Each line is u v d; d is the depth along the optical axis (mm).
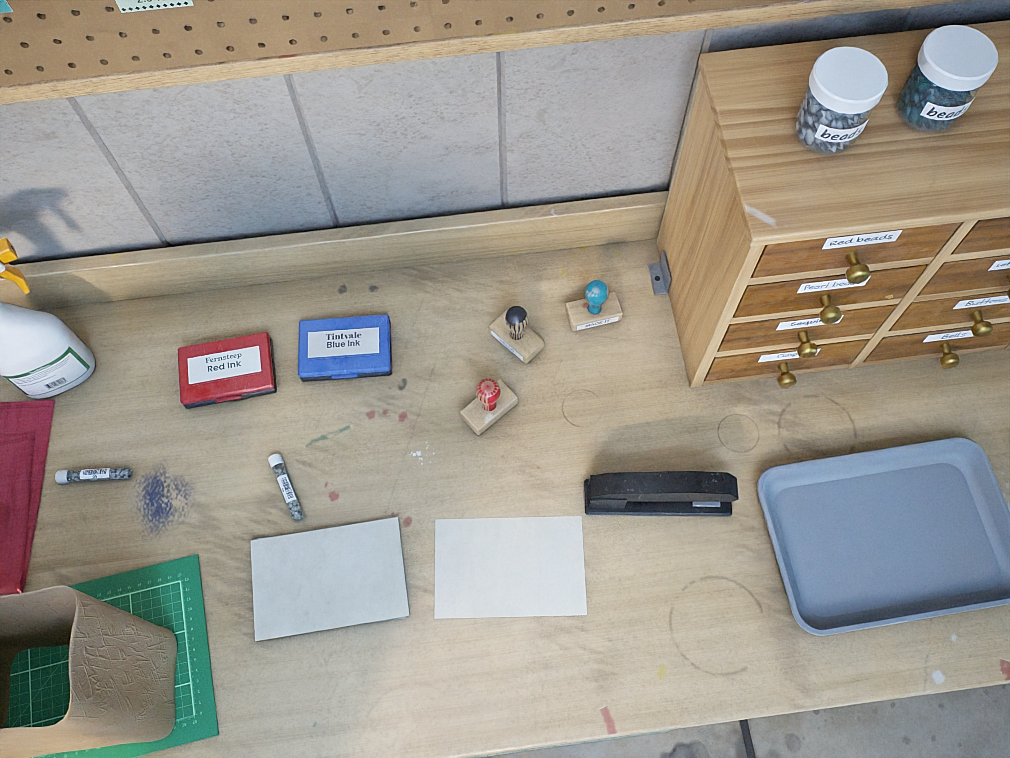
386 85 822
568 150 940
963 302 866
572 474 940
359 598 882
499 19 736
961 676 853
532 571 899
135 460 954
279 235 984
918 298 848
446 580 896
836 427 958
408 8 714
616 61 831
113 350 1008
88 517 929
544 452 951
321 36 729
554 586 892
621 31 759
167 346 1009
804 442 951
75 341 953
